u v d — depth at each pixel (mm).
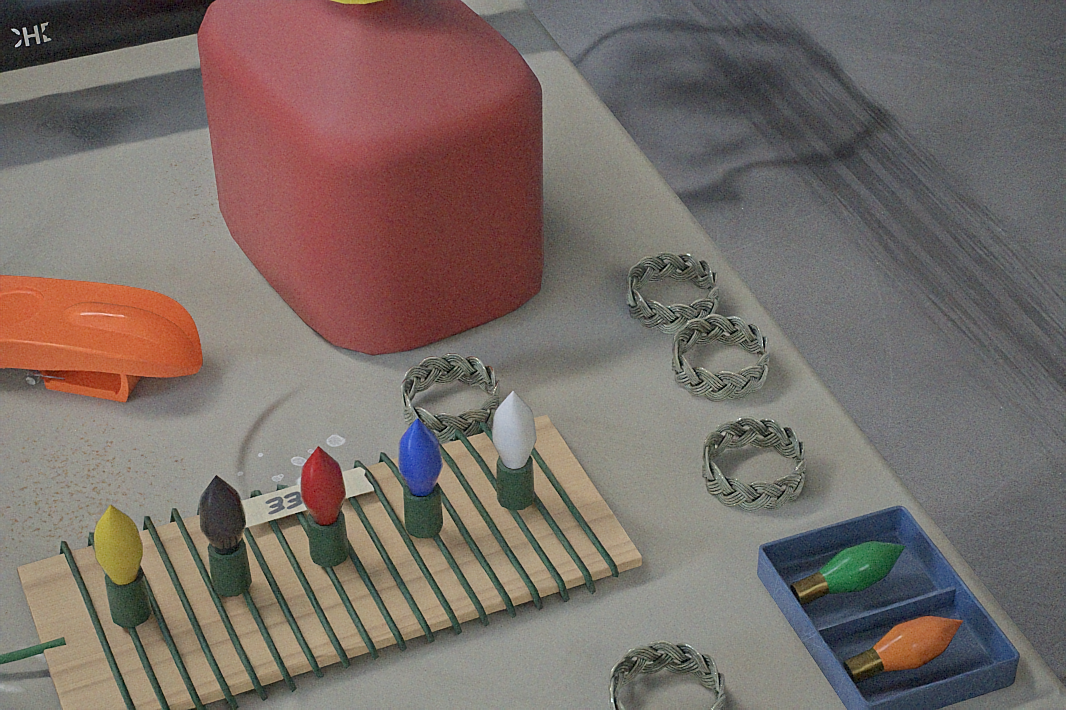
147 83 1274
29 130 1232
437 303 1043
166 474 989
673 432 1009
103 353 1005
